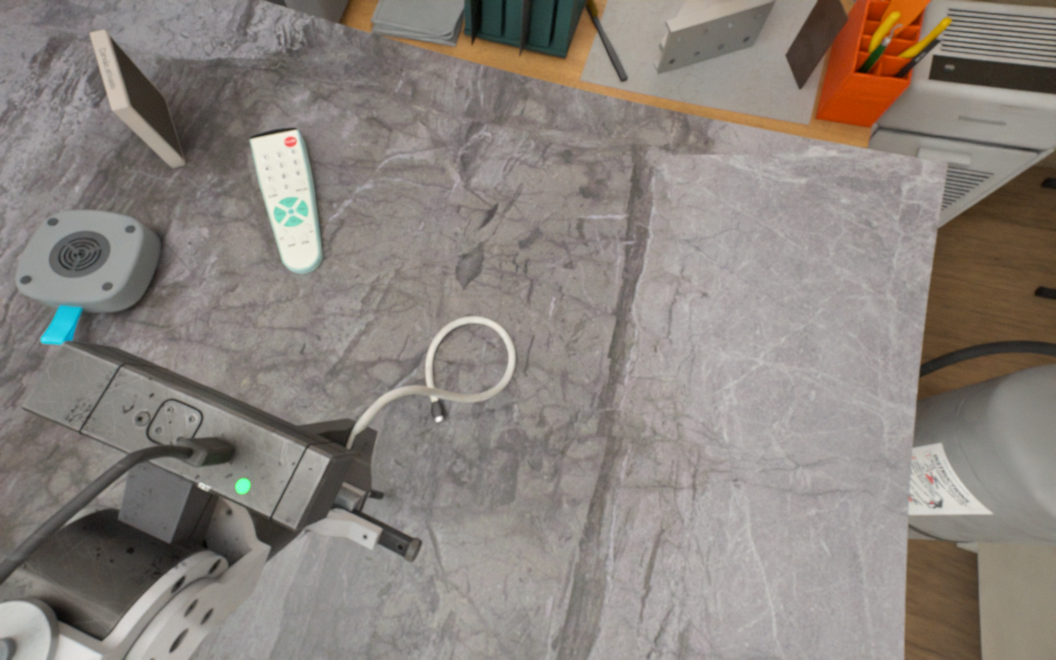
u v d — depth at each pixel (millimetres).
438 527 548
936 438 795
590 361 602
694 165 687
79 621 209
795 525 541
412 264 652
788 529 539
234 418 227
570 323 619
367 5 1006
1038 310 1386
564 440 573
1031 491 690
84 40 778
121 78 634
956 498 789
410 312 630
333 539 548
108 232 629
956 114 1046
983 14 1053
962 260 1436
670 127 708
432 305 632
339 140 718
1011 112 1020
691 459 563
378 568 537
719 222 658
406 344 616
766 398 583
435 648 514
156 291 649
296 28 783
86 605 211
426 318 627
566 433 575
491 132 716
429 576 533
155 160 712
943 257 1440
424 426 583
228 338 626
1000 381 744
